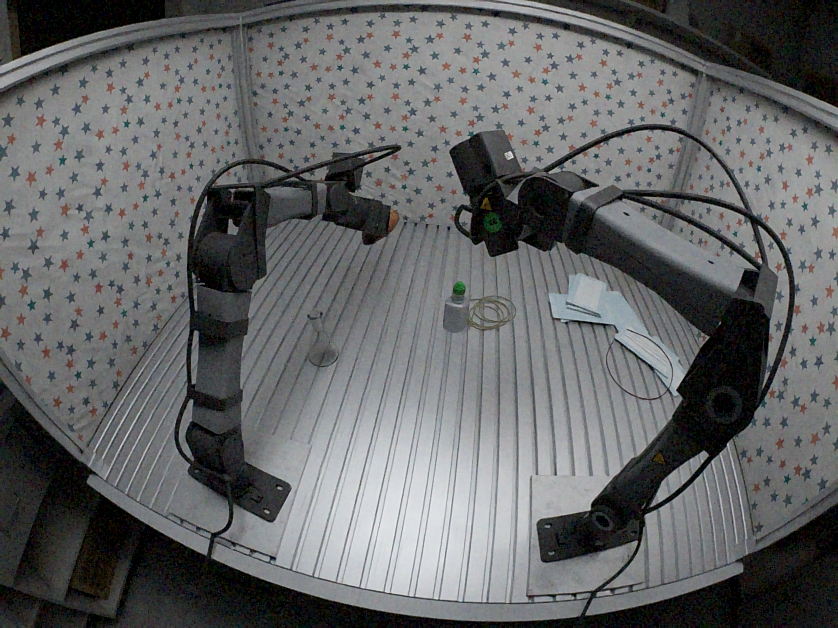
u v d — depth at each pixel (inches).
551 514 19.25
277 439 23.13
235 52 31.61
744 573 26.85
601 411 25.41
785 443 14.61
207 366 16.75
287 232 44.51
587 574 15.81
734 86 20.10
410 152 40.15
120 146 21.08
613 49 26.91
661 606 31.20
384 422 25.04
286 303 34.27
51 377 16.88
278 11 28.17
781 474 13.94
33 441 19.94
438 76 33.51
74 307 19.38
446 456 23.10
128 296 25.82
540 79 31.58
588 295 35.21
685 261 8.69
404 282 36.99
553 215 12.54
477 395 27.46
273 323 32.17
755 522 14.80
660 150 33.03
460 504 20.48
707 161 28.39
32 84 9.64
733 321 7.26
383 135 39.16
